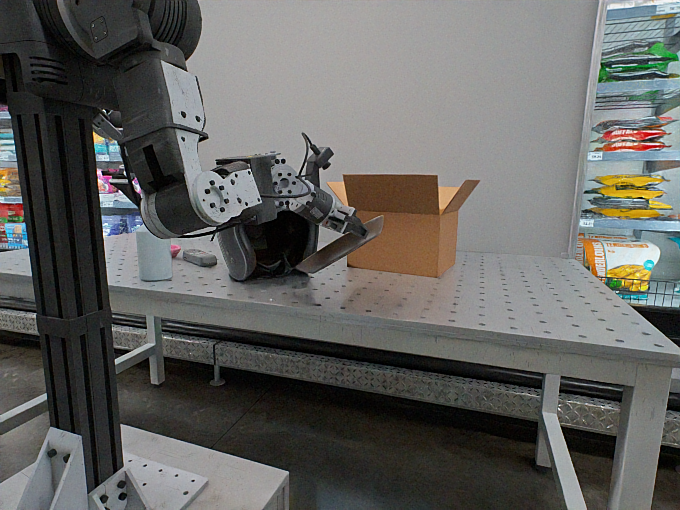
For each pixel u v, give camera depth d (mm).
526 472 1432
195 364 2176
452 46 1352
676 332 1516
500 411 1574
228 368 2113
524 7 1271
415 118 1427
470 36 1331
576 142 1286
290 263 1056
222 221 443
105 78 509
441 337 730
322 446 1551
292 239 1120
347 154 1526
